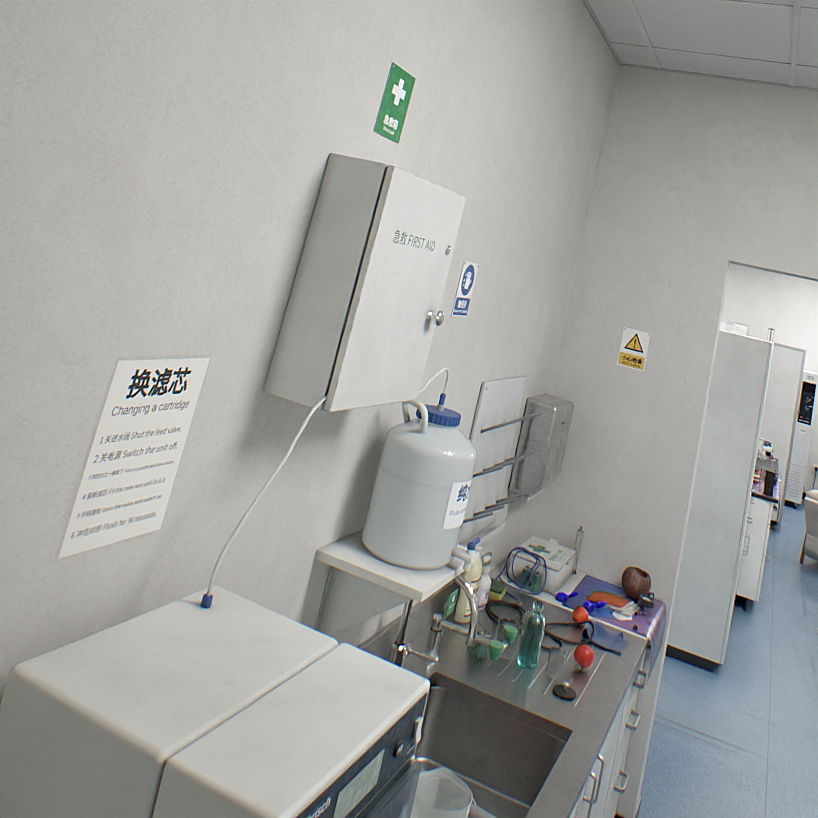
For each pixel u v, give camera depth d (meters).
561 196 3.129
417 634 2.301
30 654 1.045
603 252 3.502
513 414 2.884
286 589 1.634
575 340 3.434
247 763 0.878
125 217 1.107
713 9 2.810
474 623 1.988
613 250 3.491
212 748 0.889
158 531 1.254
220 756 0.879
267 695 1.022
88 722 0.889
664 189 3.497
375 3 1.641
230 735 0.921
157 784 0.850
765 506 5.806
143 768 0.855
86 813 0.859
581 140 3.291
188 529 1.322
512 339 2.802
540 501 3.297
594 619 2.718
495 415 2.694
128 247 1.119
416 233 1.626
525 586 2.823
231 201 1.310
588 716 2.071
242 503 1.453
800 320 10.916
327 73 1.516
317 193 1.541
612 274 3.464
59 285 1.020
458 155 2.143
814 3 2.564
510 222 2.611
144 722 0.903
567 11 2.868
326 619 1.774
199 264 1.260
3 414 0.967
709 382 3.283
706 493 4.793
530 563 2.903
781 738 3.928
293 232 1.485
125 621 1.117
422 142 1.931
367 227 1.489
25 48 0.930
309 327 1.469
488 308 2.529
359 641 1.989
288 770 0.884
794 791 3.460
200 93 1.209
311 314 1.475
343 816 0.933
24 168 0.951
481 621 2.496
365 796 0.987
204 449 1.333
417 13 1.816
